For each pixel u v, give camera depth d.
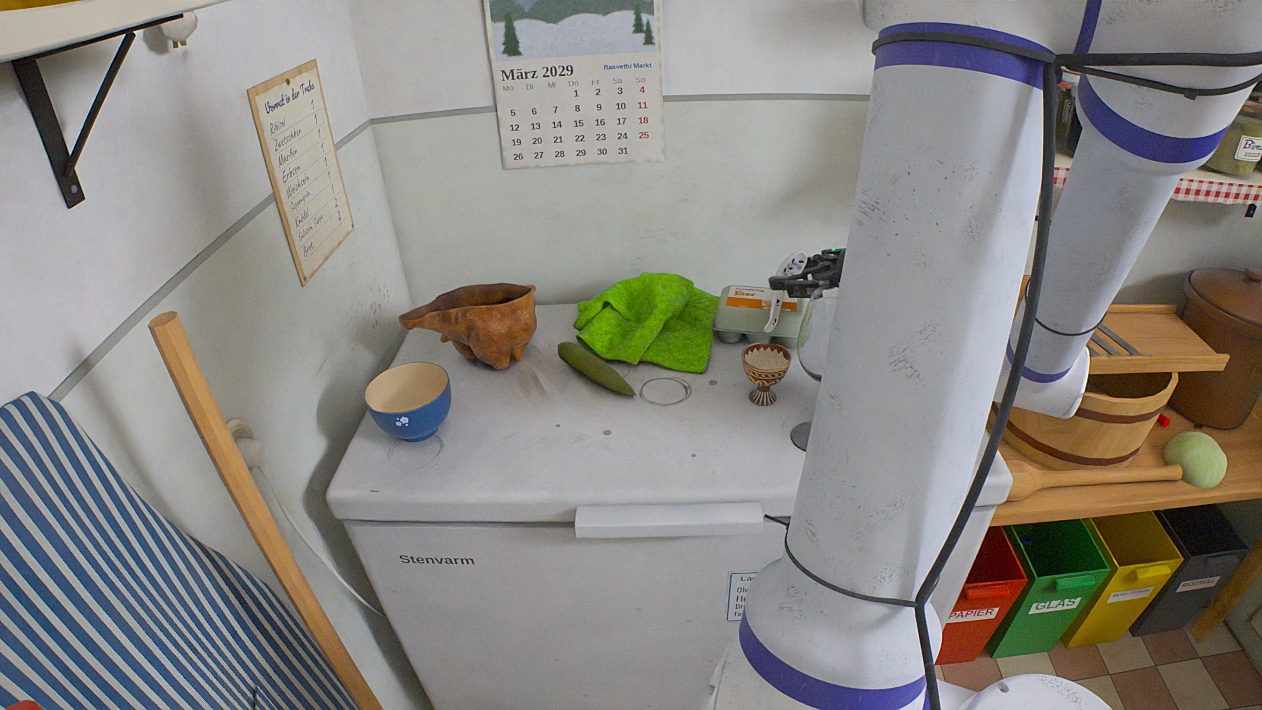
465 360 1.151
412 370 1.012
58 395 0.492
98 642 0.476
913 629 0.451
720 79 1.141
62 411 0.462
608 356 1.115
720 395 1.032
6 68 0.417
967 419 0.396
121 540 0.525
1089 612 1.383
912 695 0.451
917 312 0.380
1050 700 0.455
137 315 0.601
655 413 1.005
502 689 1.183
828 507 0.440
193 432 0.694
